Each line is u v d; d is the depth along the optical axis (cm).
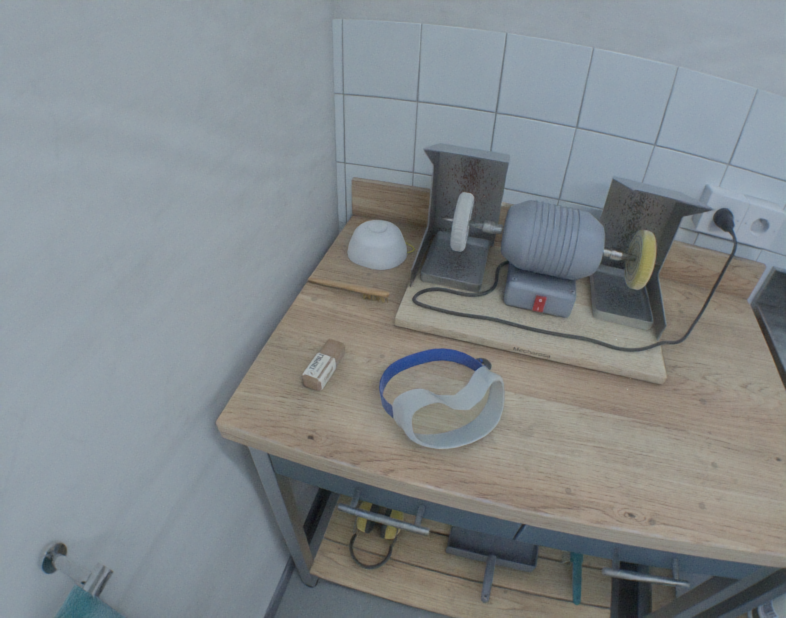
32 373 35.6
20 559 35.4
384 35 78.2
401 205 99.1
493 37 72.9
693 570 59.3
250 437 62.2
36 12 27.5
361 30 78.7
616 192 76.8
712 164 73.3
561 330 74.7
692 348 74.6
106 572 38.5
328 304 81.9
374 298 83.3
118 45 36.5
